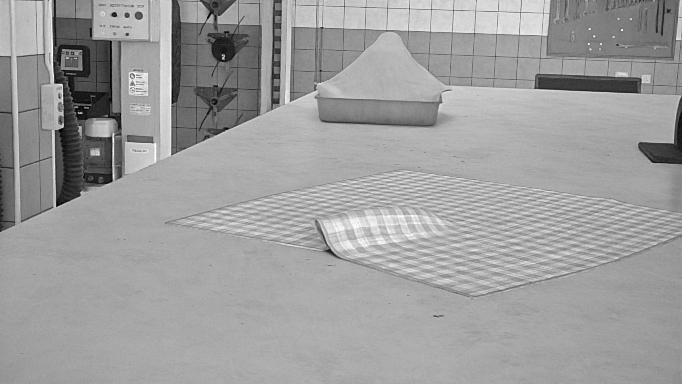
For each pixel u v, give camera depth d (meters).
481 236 0.938
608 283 0.796
